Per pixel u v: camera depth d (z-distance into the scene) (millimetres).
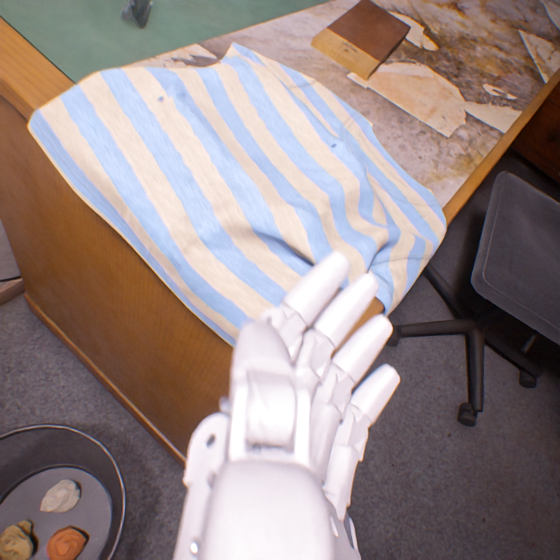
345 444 169
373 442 1112
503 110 656
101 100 367
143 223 353
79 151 363
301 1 640
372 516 1013
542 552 1099
